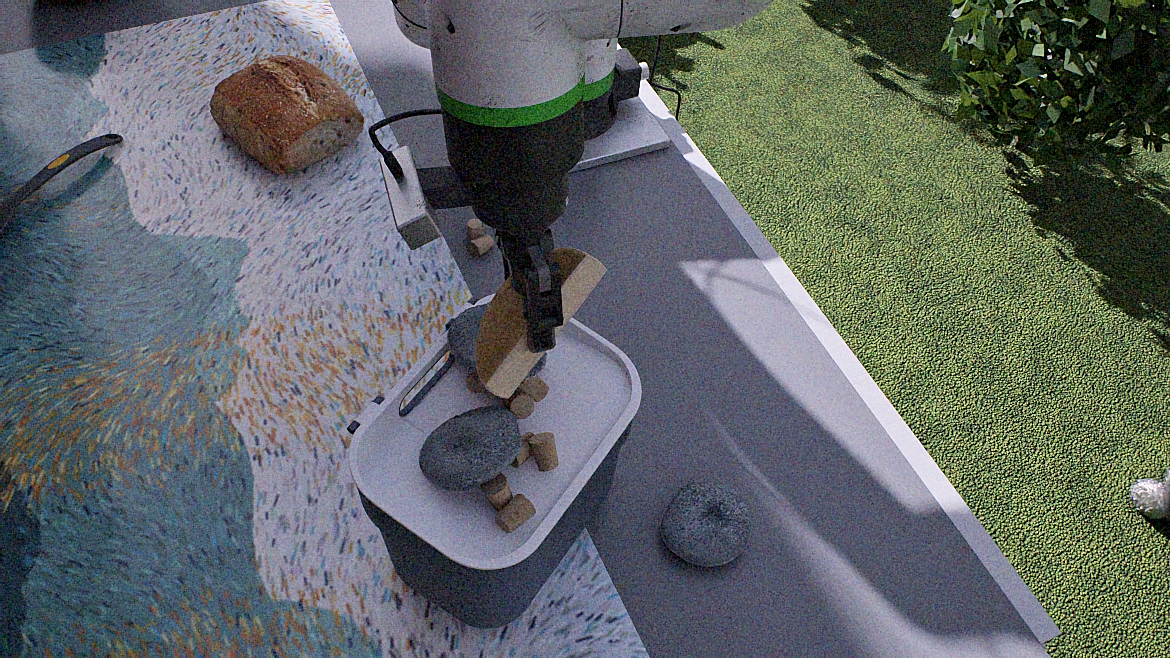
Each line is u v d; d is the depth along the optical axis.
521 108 0.636
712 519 1.063
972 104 2.517
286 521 1.060
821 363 1.240
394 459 0.898
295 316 1.238
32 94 1.479
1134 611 1.882
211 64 1.547
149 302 1.238
